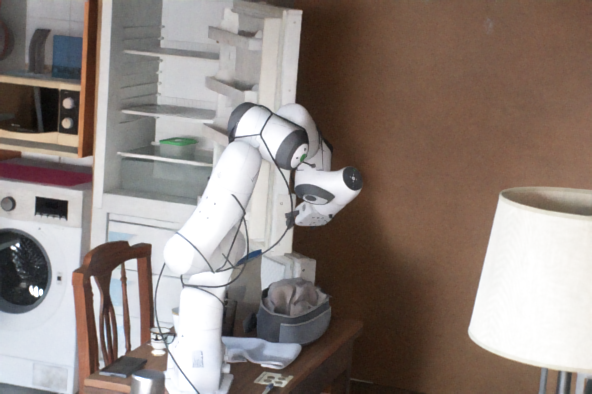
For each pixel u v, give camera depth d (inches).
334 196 146.19
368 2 217.92
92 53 210.87
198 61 222.87
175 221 207.55
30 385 218.26
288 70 178.00
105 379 134.16
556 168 212.52
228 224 131.20
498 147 214.80
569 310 75.55
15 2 232.36
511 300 77.30
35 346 217.02
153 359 141.63
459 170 217.20
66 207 211.74
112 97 209.72
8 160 233.06
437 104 216.80
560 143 211.80
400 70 217.86
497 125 214.37
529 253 76.60
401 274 222.53
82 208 211.13
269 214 181.69
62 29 234.92
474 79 214.46
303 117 134.16
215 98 222.87
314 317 150.85
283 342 148.58
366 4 218.06
